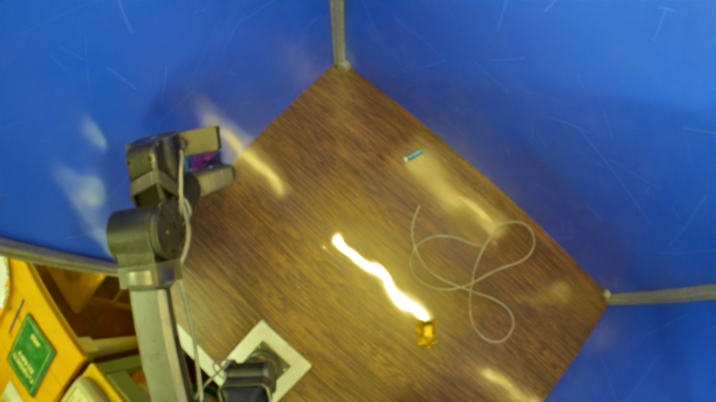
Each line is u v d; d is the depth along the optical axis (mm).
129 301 1511
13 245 384
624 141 447
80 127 403
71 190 455
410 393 746
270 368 614
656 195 460
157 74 469
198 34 481
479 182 849
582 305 790
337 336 771
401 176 848
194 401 335
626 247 612
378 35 710
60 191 434
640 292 665
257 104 763
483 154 785
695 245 443
